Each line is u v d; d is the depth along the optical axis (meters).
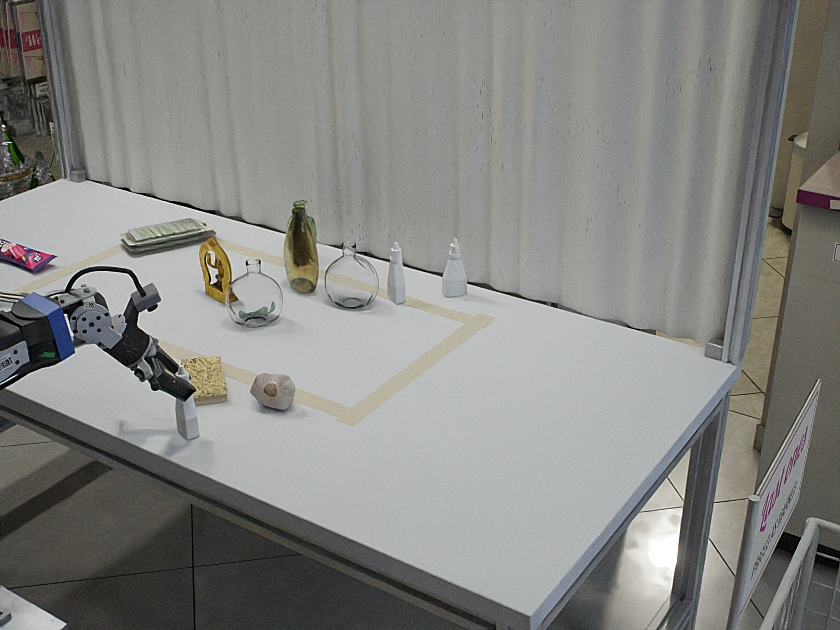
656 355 1.897
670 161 1.841
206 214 2.488
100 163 2.664
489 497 1.530
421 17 1.997
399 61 2.062
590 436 1.669
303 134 2.265
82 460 2.886
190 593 2.424
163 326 1.993
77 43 2.543
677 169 1.837
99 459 1.736
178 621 2.344
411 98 2.074
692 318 1.934
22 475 2.824
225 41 2.296
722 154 1.777
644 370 1.850
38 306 1.453
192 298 2.097
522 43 1.907
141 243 2.269
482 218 2.101
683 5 1.726
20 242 2.343
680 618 2.034
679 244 1.882
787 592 1.266
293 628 2.326
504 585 1.366
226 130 2.390
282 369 1.852
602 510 1.503
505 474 1.580
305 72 2.196
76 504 2.714
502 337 1.956
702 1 1.702
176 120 2.463
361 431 1.681
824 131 2.522
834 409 2.286
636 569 2.498
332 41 2.132
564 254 2.027
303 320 2.015
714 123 1.775
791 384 2.320
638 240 1.920
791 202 4.228
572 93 1.894
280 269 2.218
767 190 1.740
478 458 1.616
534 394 1.780
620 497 1.530
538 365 1.865
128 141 2.561
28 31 3.360
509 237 2.074
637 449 1.637
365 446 1.644
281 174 2.337
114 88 2.536
